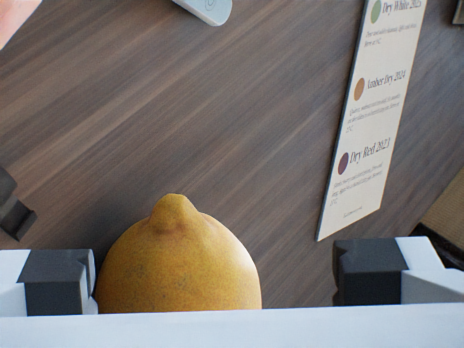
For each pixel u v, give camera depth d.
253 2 0.541
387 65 0.713
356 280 0.159
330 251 0.736
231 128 0.562
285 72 0.595
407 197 0.841
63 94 0.433
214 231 0.472
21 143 0.420
